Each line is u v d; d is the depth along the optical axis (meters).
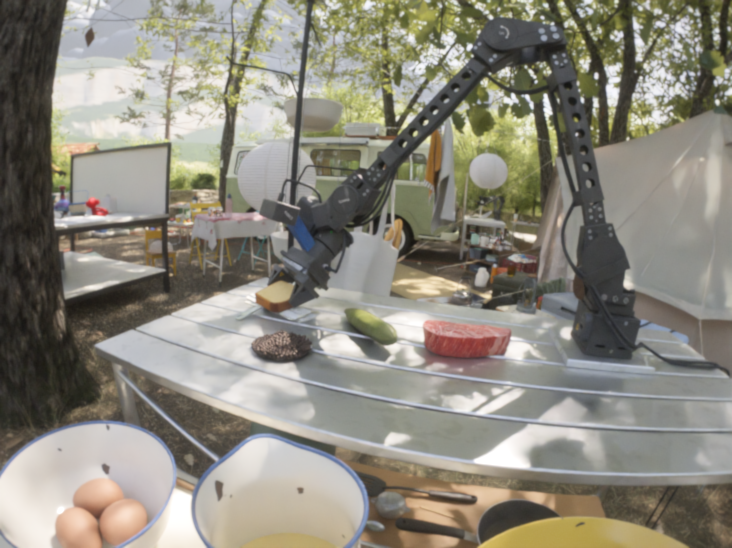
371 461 1.280
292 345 0.482
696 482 0.221
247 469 0.209
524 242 8.246
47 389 1.107
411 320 0.655
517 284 2.764
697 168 2.401
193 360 0.427
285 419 0.334
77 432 0.279
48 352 1.132
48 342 1.136
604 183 2.928
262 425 0.703
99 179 3.205
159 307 2.703
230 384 0.385
